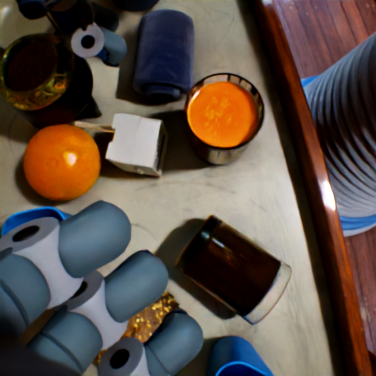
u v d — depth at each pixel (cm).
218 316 34.2
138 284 13.2
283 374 33.1
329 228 31.3
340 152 68.1
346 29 126.4
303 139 32.6
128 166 31.5
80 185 30.3
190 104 28.4
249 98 28.2
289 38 127.1
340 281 30.7
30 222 11.6
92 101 31.7
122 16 38.6
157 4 38.6
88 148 30.4
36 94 26.2
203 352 33.8
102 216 11.4
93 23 21.0
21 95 26.1
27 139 37.5
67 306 12.1
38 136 29.3
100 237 11.1
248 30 37.6
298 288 34.1
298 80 33.0
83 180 30.3
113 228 11.4
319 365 33.0
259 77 36.8
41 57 31.7
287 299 34.0
